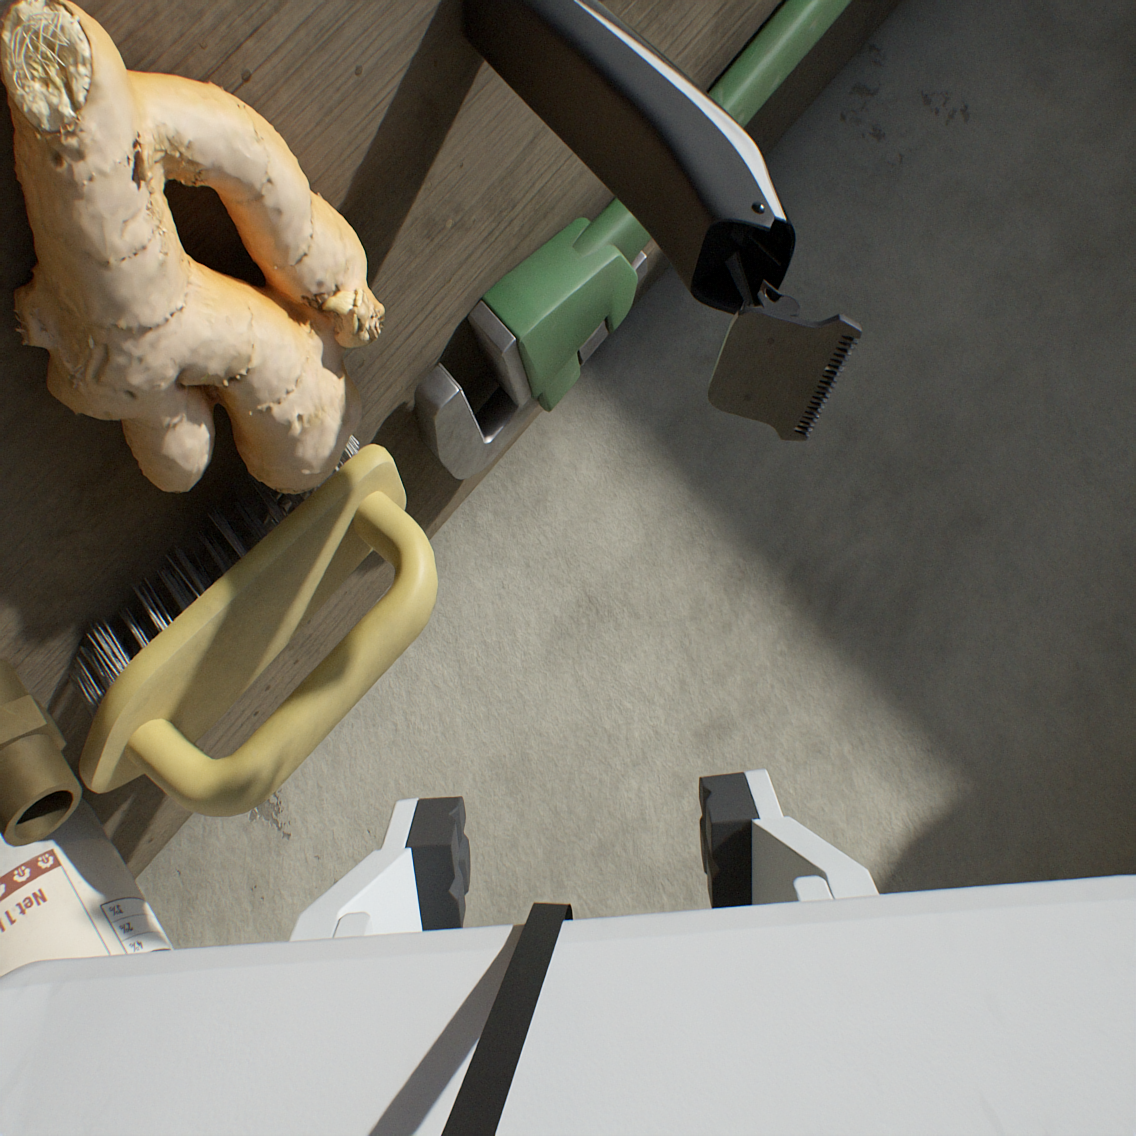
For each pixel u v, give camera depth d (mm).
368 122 277
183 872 476
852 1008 106
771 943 116
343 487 333
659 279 550
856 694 468
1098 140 548
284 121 252
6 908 312
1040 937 113
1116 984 106
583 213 416
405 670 496
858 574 486
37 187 189
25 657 299
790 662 477
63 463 263
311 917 142
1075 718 454
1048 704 458
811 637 479
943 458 500
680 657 483
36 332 216
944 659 469
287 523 326
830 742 463
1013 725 456
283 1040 110
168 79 205
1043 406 503
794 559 492
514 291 389
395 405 388
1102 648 463
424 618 340
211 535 331
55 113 181
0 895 314
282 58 239
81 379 222
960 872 439
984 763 453
